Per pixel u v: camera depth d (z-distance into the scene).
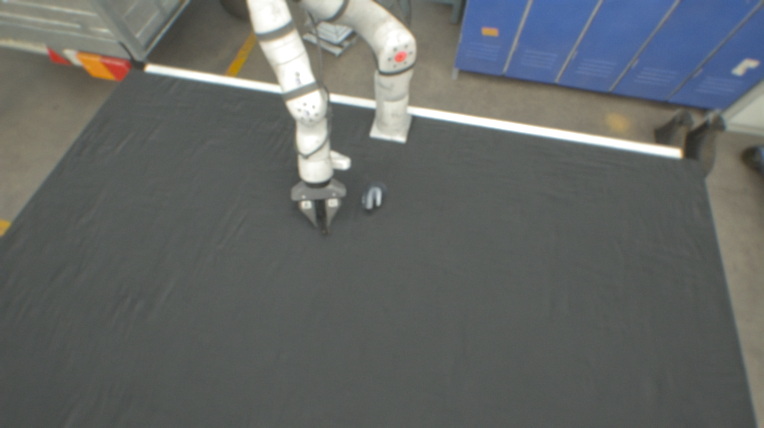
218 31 2.472
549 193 0.970
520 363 0.778
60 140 2.060
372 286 0.865
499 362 0.780
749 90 1.808
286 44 0.607
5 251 0.932
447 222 0.938
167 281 0.883
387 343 0.804
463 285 0.860
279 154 1.053
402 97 0.930
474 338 0.804
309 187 0.809
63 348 0.816
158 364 0.796
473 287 0.857
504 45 1.892
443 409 0.741
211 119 1.123
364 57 2.315
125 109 1.151
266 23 0.579
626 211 0.940
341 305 0.845
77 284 0.886
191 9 2.593
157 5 1.522
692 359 0.773
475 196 0.972
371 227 0.937
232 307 0.850
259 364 0.790
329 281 0.873
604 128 2.001
